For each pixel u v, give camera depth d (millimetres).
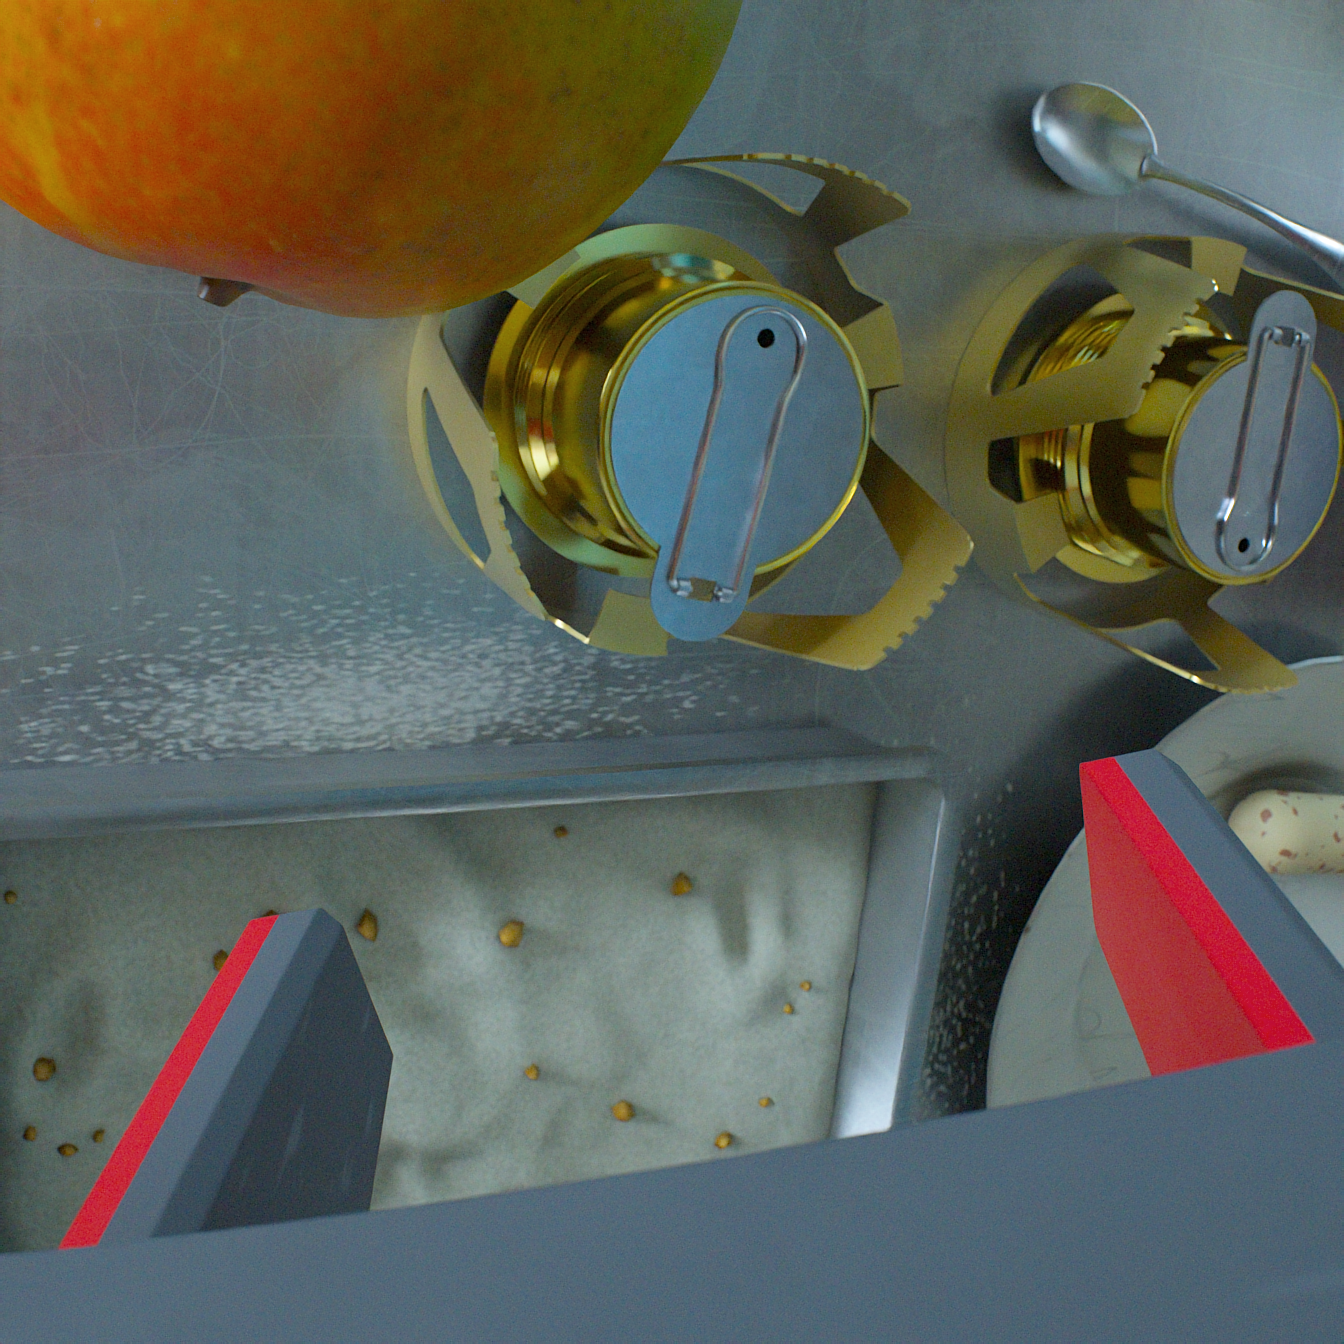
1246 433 336
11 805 266
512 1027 352
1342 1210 61
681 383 279
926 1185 68
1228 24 371
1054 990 429
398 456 320
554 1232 71
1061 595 403
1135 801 123
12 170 202
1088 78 359
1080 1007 448
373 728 337
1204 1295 59
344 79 188
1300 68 384
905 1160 70
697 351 278
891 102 341
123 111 188
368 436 316
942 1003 431
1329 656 454
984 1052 444
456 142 201
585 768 314
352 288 223
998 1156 69
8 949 299
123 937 305
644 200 325
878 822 374
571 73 205
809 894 376
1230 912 103
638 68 215
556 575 343
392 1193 355
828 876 373
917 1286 63
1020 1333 59
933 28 339
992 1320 60
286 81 186
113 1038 309
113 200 200
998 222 361
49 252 280
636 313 282
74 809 270
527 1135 360
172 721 318
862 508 370
